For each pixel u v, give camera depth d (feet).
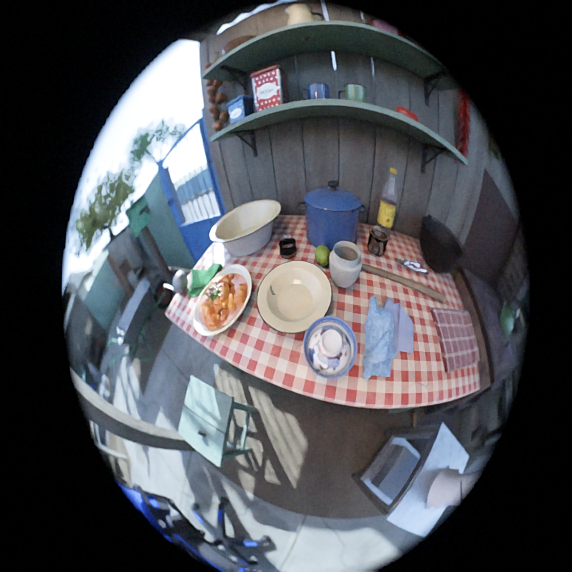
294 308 1.297
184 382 3.083
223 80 0.734
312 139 1.548
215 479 1.584
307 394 0.900
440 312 1.006
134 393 2.318
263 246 1.949
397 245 1.760
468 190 0.672
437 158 0.841
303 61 0.636
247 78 0.862
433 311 1.039
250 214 2.303
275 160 1.907
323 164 1.774
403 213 1.754
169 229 4.562
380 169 1.496
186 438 1.237
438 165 0.900
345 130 1.313
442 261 1.095
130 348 3.494
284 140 1.646
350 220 1.438
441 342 0.832
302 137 1.571
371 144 1.309
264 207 2.209
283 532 0.834
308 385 0.926
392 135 1.064
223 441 1.342
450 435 0.504
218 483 1.531
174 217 3.833
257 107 0.974
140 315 3.028
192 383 1.834
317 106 0.843
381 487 0.958
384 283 1.372
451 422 1.292
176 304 1.530
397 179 1.463
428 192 1.287
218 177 2.259
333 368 0.805
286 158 1.850
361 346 1.036
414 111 0.600
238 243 1.657
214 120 1.388
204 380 3.182
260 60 0.569
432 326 0.975
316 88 0.757
